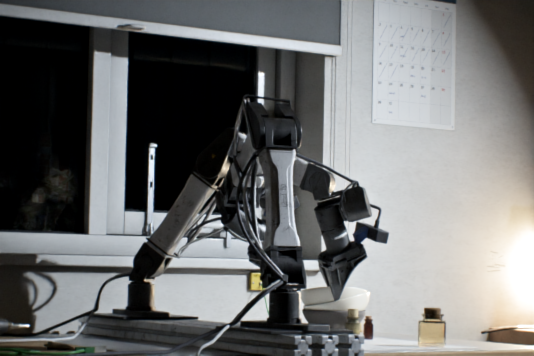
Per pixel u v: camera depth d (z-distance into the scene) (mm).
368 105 3944
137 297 3273
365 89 3940
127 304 3295
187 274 3613
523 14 4273
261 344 2748
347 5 3915
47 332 3398
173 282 3590
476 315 4135
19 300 3362
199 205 3271
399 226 3990
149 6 3555
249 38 3704
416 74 4037
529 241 4258
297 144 2899
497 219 4191
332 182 3213
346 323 3215
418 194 4031
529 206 4262
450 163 4099
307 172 3201
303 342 2657
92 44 3650
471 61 4154
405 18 4021
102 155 3647
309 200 3900
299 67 3970
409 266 4005
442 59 4091
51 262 3377
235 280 3690
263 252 2810
